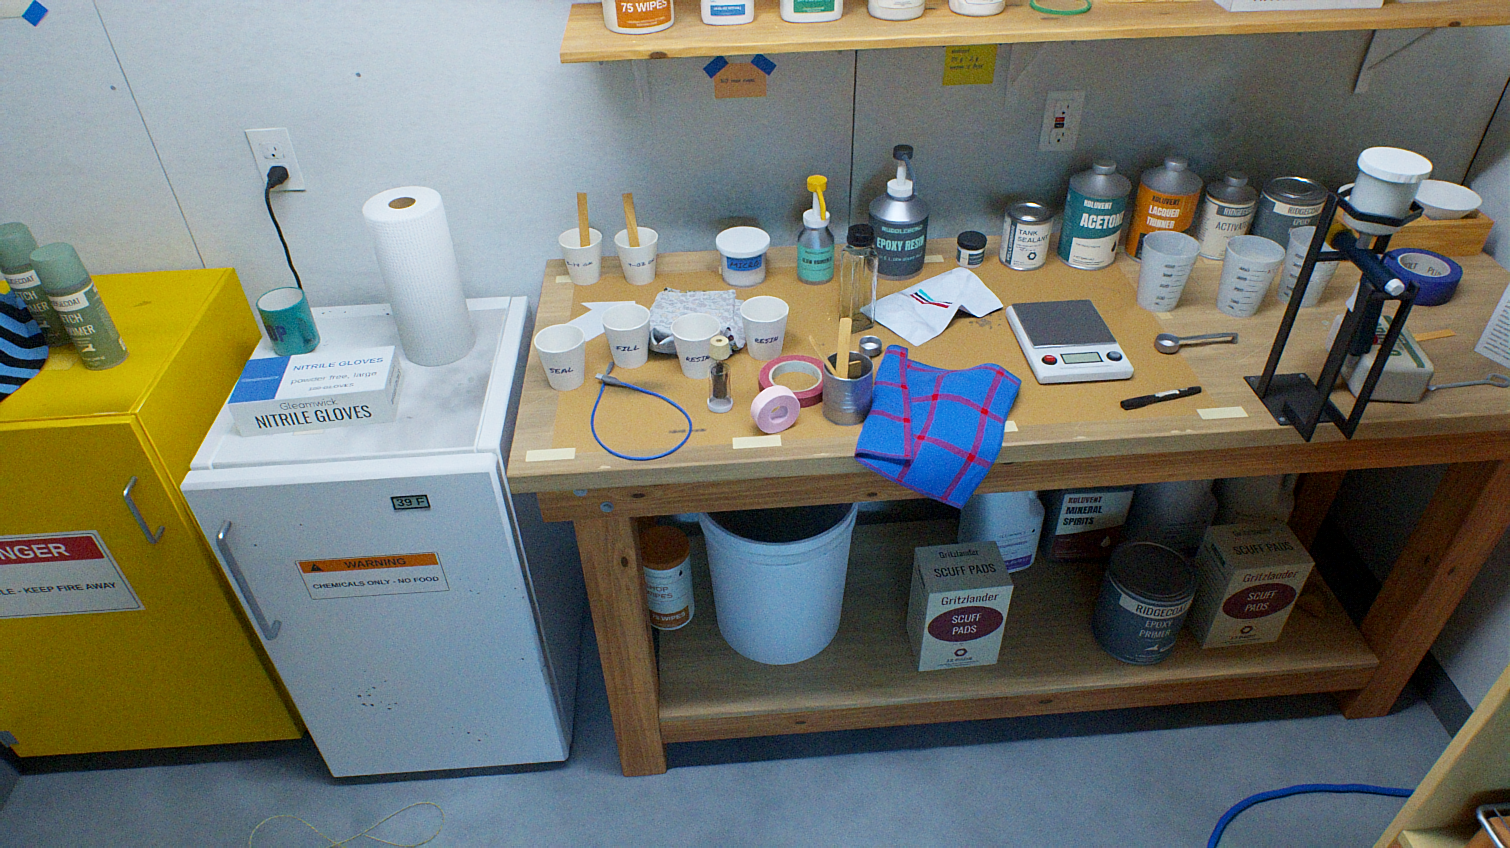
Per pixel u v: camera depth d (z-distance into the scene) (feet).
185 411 5.373
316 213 5.891
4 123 5.415
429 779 6.653
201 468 5.011
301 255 6.057
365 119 5.557
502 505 5.123
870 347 5.319
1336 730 6.798
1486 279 5.760
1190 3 5.033
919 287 5.756
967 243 5.856
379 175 5.771
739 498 4.920
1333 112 5.952
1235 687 6.499
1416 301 5.543
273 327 5.578
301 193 5.805
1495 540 5.751
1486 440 5.049
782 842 6.262
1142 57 5.656
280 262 6.076
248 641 5.954
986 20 4.869
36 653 5.887
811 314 5.600
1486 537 5.728
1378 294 4.152
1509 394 4.909
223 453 5.060
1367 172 4.054
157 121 5.475
